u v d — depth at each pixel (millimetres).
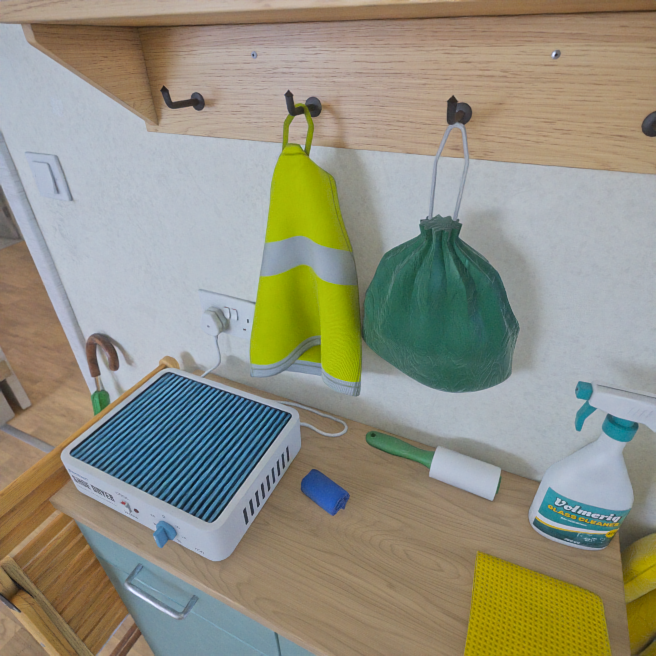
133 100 589
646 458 595
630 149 414
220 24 523
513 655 488
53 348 2463
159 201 740
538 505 601
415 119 483
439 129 477
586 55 393
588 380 572
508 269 542
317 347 727
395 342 561
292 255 571
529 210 497
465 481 655
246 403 737
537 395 617
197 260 775
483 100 445
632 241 469
